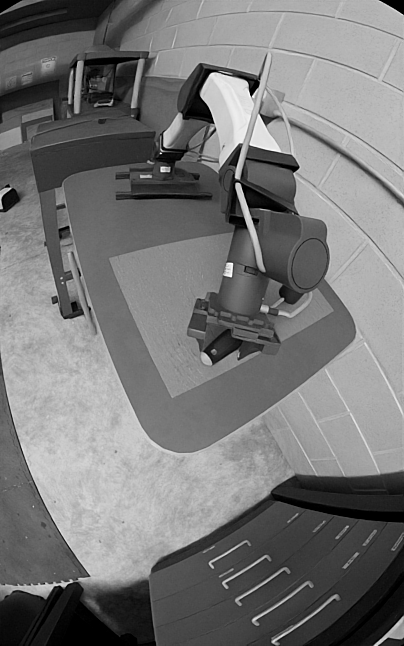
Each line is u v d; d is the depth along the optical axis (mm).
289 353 424
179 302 422
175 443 305
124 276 424
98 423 1021
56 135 577
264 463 1096
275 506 822
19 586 348
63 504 764
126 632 365
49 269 1376
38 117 2092
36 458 838
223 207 235
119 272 426
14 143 2200
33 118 2046
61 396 1031
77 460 901
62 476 837
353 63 180
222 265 496
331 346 460
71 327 1225
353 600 139
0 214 1544
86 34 1052
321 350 448
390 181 328
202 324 275
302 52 251
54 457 872
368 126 289
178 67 638
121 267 433
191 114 270
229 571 479
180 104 266
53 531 660
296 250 173
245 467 1068
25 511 663
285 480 1063
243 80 194
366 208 419
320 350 447
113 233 477
